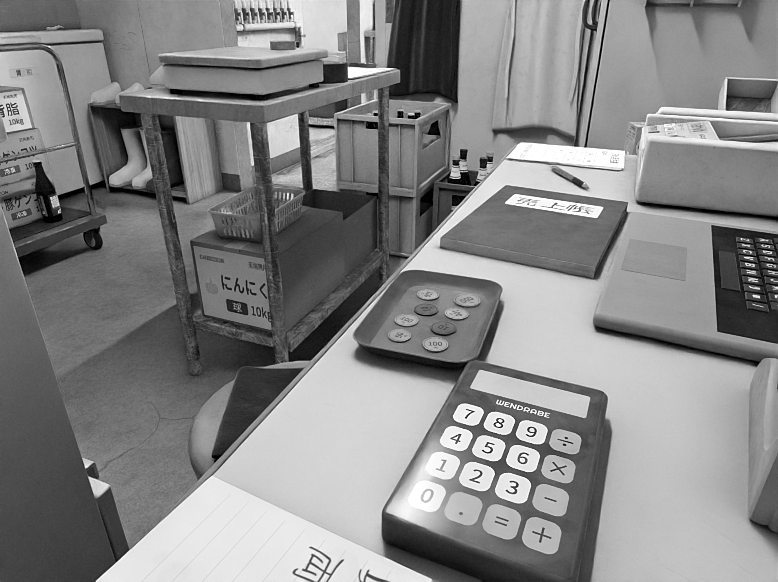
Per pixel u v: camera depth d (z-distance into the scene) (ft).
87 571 1.779
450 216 2.642
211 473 1.187
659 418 1.347
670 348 1.623
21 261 7.920
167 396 5.211
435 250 2.264
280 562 0.964
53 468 1.592
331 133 15.916
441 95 8.565
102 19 10.470
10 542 1.505
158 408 5.056
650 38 4.663
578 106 7.914
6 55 8.898
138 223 9.315
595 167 3.399
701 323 1.647
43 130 9.681
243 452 1.238
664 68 4.714
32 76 9.342
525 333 1.693
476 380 1.362
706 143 2.572
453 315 1.751
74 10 10.266
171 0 9.771
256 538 1.007
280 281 4.664
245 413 2.694
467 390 1.326
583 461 1.121
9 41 8.784
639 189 2.758
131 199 10.456
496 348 1.618
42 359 1.499
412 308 1.802
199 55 4.037
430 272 1.959
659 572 0.980
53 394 1.550
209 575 0.942
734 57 4.505
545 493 1.047
